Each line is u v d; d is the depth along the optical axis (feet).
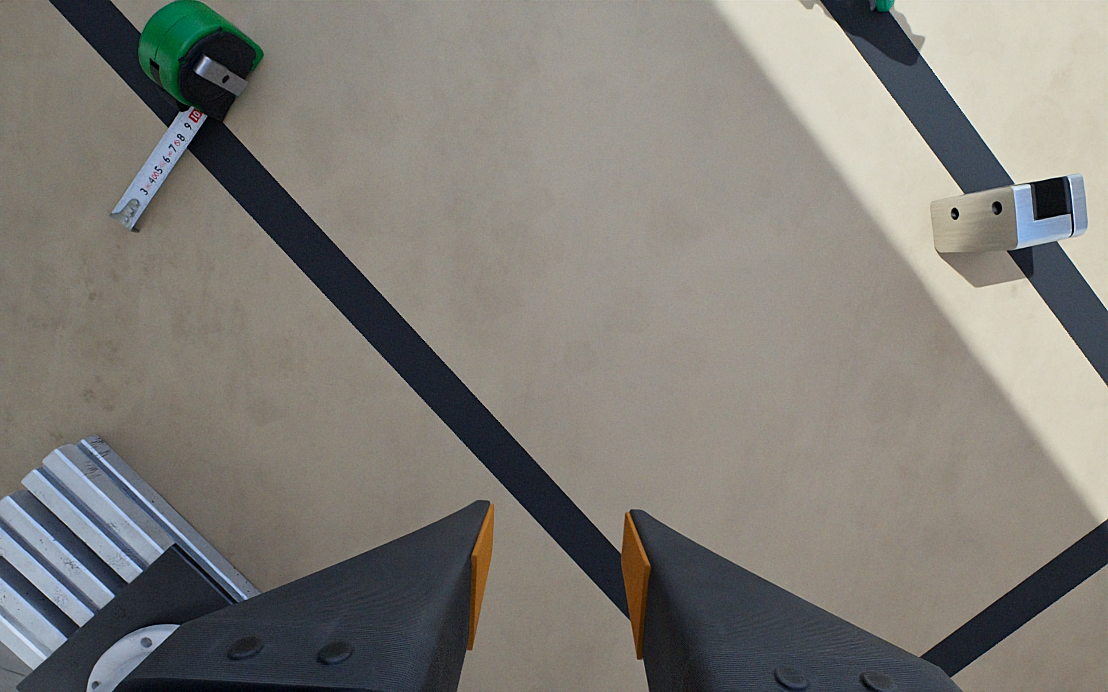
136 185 1.395
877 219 1.440
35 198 1.430
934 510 1.551
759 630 0.296
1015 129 1.410
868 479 1.539
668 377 1.498
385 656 0.256
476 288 1.463
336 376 1.496
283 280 1.460
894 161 1.420
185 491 1.540
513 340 1.483
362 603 0.298
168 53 1.159
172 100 1.258
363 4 1.366
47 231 1.441
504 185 1.427
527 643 1.606
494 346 1.485
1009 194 1.182
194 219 1.438
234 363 1.490
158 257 1.451
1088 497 1.547
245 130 1.407
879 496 1.545
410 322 1.476
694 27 1.375
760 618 0.309
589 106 1.400
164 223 1.439
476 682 1.623
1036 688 1.629
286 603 0.293
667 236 1.445
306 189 1.427
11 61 1.383
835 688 0.254
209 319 1.474
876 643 0.290
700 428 1.517
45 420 1.511
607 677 1.622
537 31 1.375
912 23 1.374
